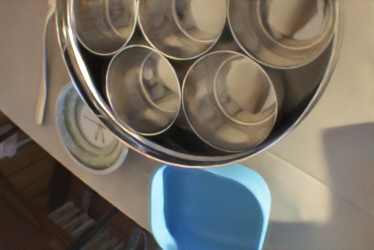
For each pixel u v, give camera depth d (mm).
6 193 722
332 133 264
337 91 253
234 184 313
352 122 254
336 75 250
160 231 327
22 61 407
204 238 337
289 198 298
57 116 369
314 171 280
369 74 237
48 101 404
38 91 408
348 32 236
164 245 324
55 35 367
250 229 318
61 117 372
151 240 1503
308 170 282
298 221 300
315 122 268
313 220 293
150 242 1510
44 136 427
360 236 276
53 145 423
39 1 365
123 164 375
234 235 328
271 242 320
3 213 687
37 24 376
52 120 410
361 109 248
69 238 677
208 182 325
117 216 1557
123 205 396
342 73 247
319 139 270
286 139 284
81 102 364
